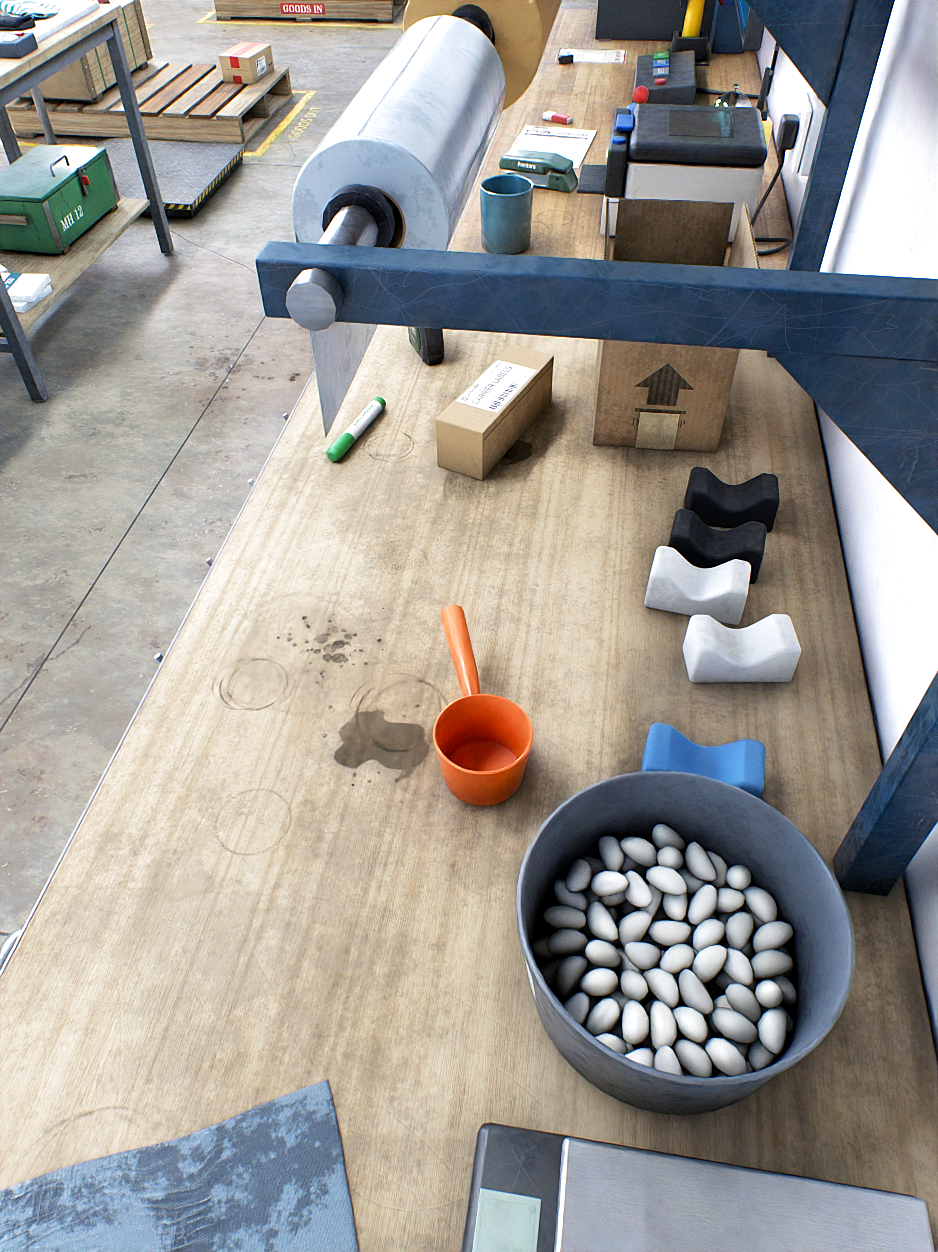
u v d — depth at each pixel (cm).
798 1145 60.8
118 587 227.2
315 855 76.3
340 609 96.4
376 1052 65.3
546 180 164.8
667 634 93.2
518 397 112.2
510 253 144.9
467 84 58.0
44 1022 67.1
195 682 89.6
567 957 66.6
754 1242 53.2
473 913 72.5
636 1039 61.9
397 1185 59.5
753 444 115.8
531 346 133.5
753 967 65.9
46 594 225.8
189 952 70.6
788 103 170.1
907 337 40.3
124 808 79.7
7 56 257.6
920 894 71.5
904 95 98.2
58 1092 63.7
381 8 588.9
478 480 111.5
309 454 115.7
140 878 75.0
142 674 207.1
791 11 101.6
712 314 41.0
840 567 99.8
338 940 71.1
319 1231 57.7
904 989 67.8
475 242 149.0
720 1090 55.7
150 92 455.1
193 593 225.3
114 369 299.4
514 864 75.4
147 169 333.8
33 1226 58.1
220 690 88.9
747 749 77.0
